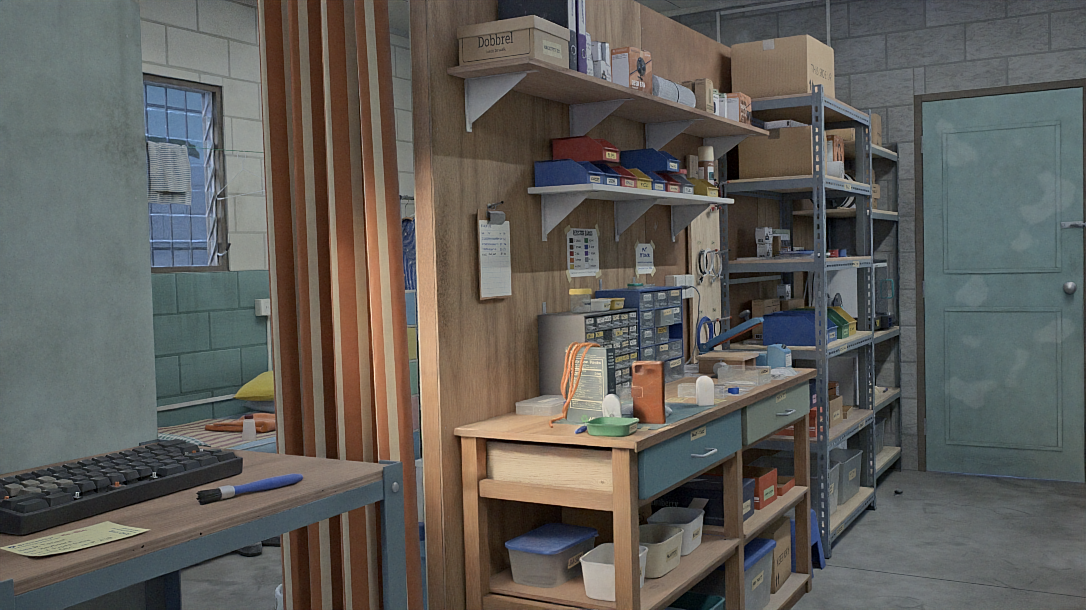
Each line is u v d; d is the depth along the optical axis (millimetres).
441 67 2530
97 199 1392
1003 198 5332
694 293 3929
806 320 4100
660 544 2626
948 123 5447
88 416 1379
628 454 2342
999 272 5353
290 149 2680
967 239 5428
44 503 986
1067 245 5194
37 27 1316
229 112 5296
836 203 4986
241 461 1220
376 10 2491
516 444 2554
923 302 5551
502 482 2535
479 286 2648
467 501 2572
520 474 2553
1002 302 5358
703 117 3476
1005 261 5341
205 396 5155
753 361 3634
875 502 4808
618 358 3032
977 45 5359
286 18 2666
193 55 5094
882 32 5594
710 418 2724
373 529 2622
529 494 2489
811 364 5041
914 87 5524
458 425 2590
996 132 5333
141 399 1453
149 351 1465
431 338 2523
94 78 1389
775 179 4084
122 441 1426
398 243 2533
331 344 2650
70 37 1357
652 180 3173
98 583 889
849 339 4375
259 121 5482
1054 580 3720
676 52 3850
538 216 2945
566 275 3091
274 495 1105
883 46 5594
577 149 2940
